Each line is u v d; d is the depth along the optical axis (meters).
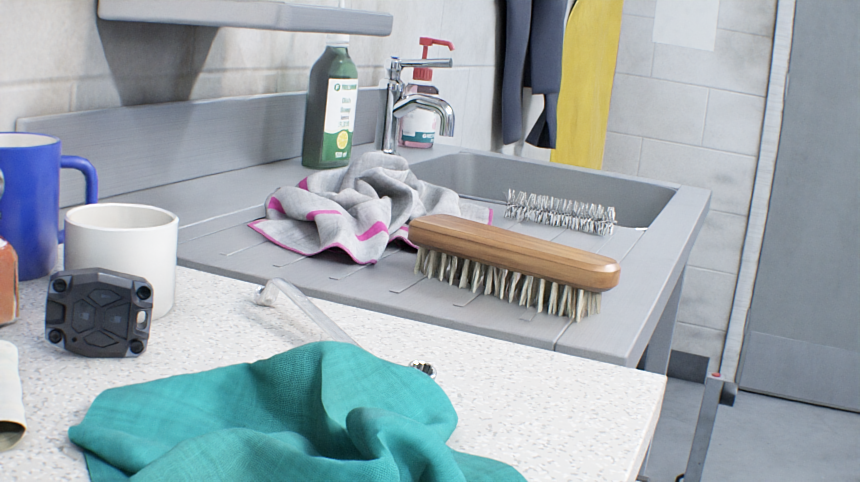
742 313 3.001
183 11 0.795
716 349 3.068
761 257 2.959
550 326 0.651
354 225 0.825
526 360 0.578
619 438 0.474
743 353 3.037
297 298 0.585
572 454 0.450
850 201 2.812
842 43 2.725
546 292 0.695
